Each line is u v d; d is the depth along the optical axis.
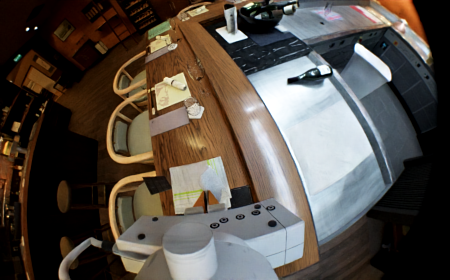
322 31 0.553
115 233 0.550
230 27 0.786
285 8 0.471
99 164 1.713
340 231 0.164
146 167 1.409
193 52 0.826
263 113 0.450
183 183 0.489
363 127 0.277
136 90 1.367
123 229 0.608
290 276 0.384
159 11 2.735
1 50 0.832
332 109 0.388
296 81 0.512
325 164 0.329
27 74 2.980
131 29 3.425
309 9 0.691
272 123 0.421
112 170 1.571
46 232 0.581
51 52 2.734
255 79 0.628
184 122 0.610
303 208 0.253
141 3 2.745
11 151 0.660
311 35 0.584
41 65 3.047
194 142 0.556
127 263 0.054
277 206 0.070
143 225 0.084
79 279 0.499
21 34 1.239
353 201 0.192
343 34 0.437
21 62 2.425
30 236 0.411
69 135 1.410
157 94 0.750
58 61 3.018
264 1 0.624
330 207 0.245
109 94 2.421
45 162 0.949
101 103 2.411
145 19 3.227
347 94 0.354
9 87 1.400
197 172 0.490
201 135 0.558
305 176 0.355
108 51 3.853
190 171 0.502
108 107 2.227
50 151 1.059
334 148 0.330
